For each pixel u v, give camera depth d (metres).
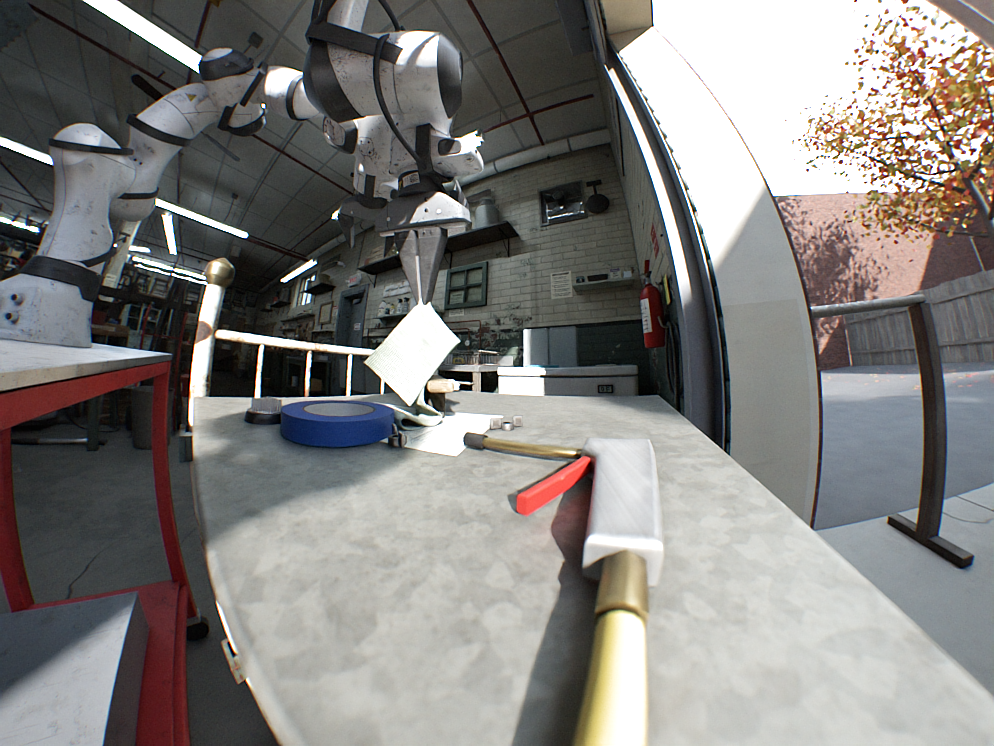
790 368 0.369
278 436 0.159
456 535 0.085
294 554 0.051
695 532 0.071
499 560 0.071
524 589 0.056
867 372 2.703
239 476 0.084
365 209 0.446
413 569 0.061
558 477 0.118
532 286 2.356
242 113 0.294
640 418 0.301
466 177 2.761
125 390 0.896
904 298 0.342
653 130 0.664
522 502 0.098
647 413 0.326
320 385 3.507
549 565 0.067
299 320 4.769
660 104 0.626
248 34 0.779
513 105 2.007
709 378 0.489
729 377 0.432
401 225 0.298
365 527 0.080
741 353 0.431
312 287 4.052
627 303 1.952
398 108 0.210
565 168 2.490
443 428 0.272
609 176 2.250
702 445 0.169
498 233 2.487
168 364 0.288
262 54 0.981
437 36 0.160
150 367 0.205
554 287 2.254
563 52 1.446
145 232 2.470
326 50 0.135
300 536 0.061
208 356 0.230
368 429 0.193
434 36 0.160
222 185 2.237
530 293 2.352
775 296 0.413
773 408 0.371
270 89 0.273
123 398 0.805
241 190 2.471
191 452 0.167
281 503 0.077
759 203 0.456
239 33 0.735
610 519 0.069
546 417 0.349
